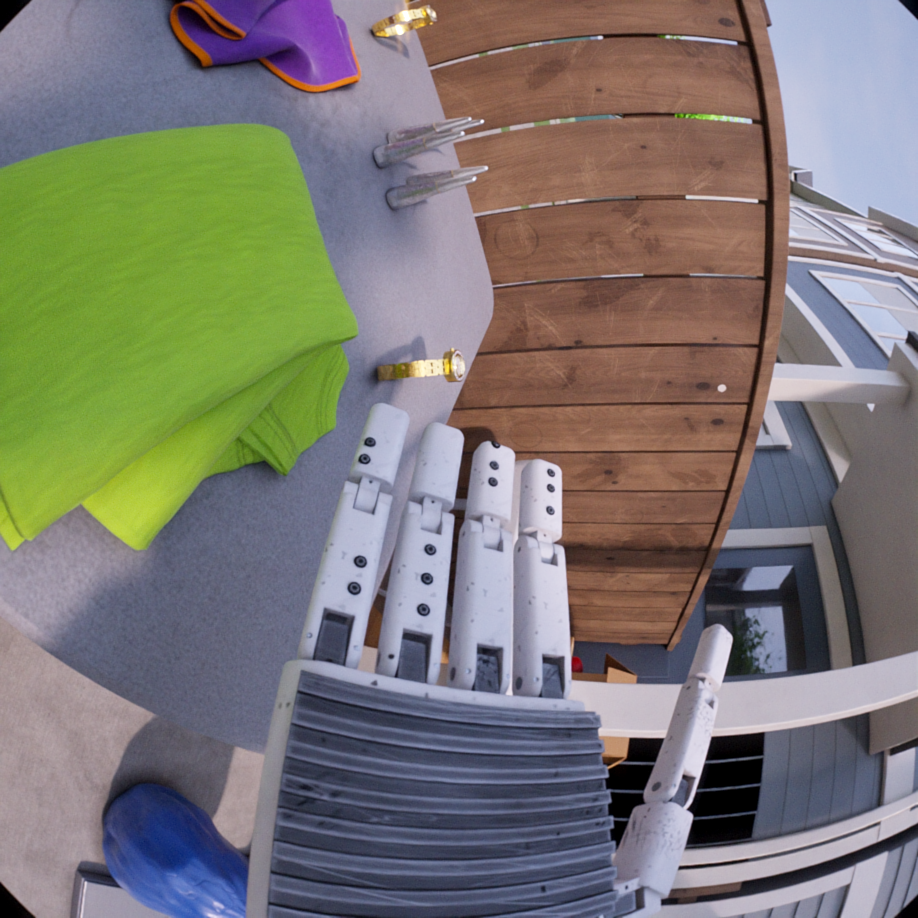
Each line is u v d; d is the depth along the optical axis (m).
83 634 0.094
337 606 0.093
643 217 0.573
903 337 2.150
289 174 0.141
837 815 0.746
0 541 0.067
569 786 0.070
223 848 0.451
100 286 0.080
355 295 0.266
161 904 0.242
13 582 0.069
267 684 0.183
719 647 0.135
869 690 0.525
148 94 0.089
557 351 0.819
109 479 0.093
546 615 0.115
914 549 1.023
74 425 0.080
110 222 0.076
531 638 0.109
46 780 0.287
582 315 0.745
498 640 0.104
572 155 0.530
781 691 0.653
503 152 0.555
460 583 0.118
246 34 0.109
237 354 0.131
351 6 0.195
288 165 0.139
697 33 0.295
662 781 0.091
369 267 0.280
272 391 0.167
